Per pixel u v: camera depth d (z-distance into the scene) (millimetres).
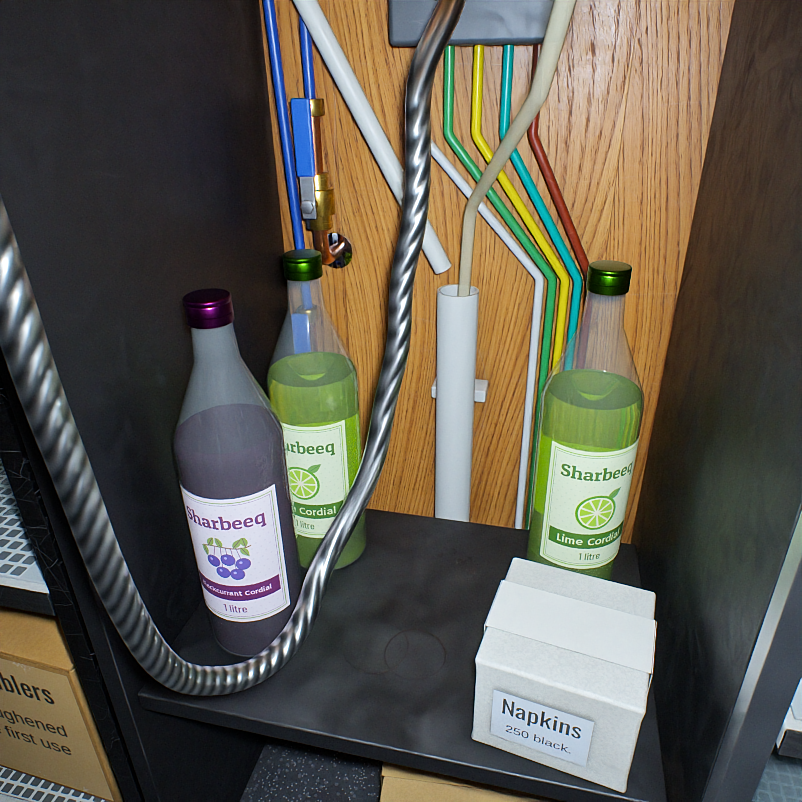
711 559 430
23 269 245
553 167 607
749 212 421
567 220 592
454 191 638
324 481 577
